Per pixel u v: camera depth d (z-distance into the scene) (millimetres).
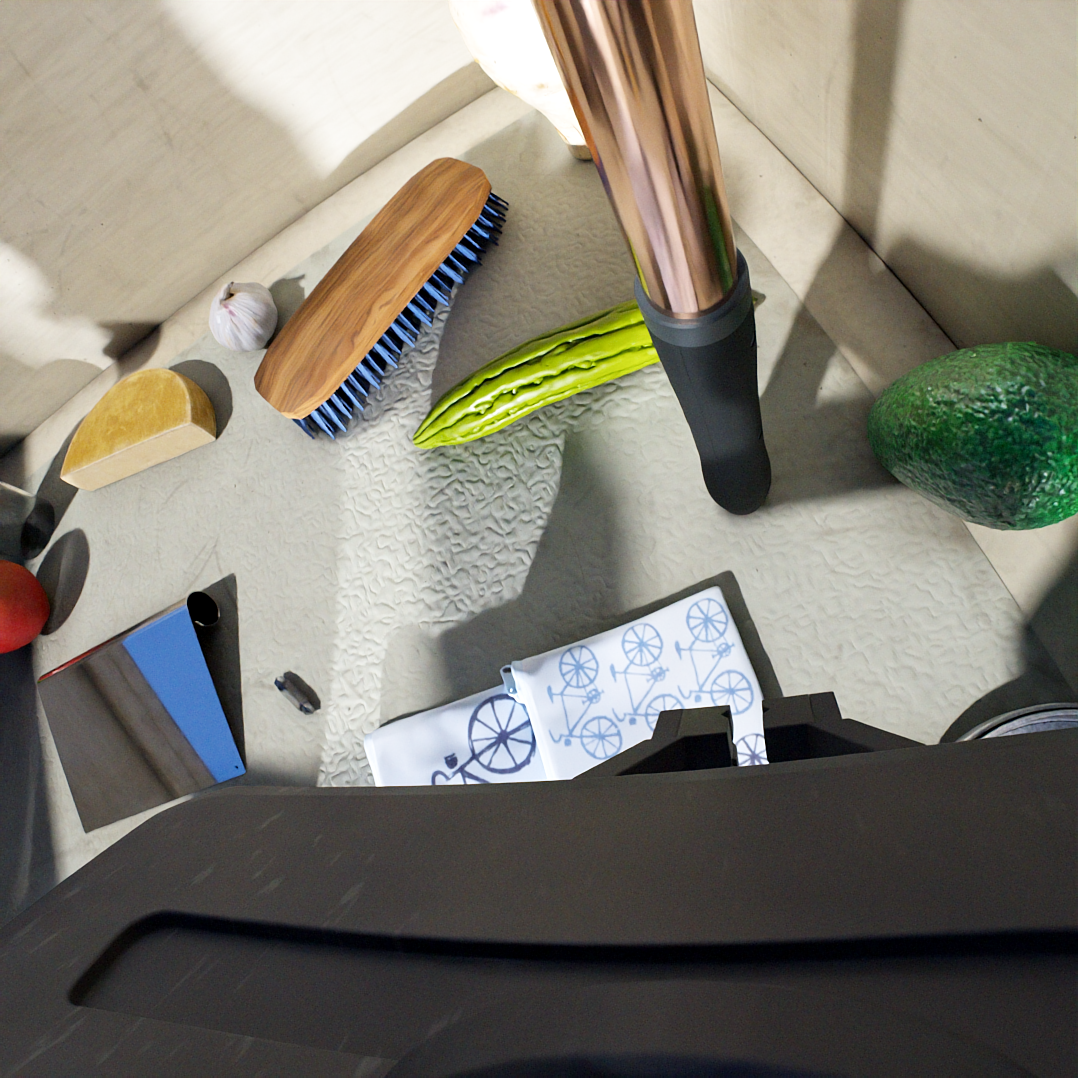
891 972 52
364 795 105
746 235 361
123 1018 60
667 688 296
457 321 413
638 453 348
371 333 387
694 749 126
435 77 447
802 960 56
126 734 399
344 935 70
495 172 440
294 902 77
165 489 466
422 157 473
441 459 388
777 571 308
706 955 58
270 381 399
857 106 272
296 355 395
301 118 435
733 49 349
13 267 433
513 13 291
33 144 376
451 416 359
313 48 398
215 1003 64
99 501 491
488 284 413
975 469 219
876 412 275
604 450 355
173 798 389
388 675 361
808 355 330
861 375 319
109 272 470
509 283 407
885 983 51
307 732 369
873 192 302
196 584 429
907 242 299
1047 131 186
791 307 340
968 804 68
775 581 307
